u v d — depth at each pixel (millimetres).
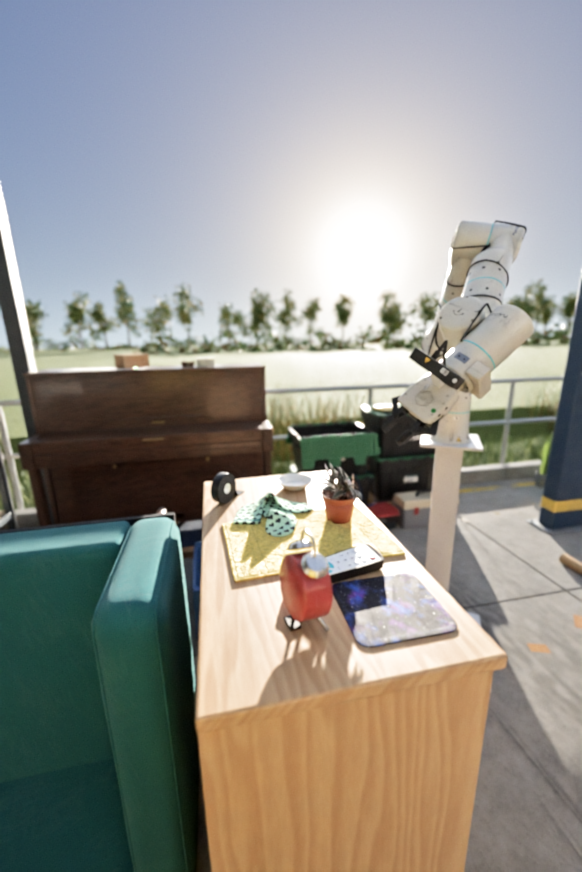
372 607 618
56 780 1053
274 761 494
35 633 962
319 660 521
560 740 1325
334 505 877
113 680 713
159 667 740
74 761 1081
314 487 1132
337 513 882
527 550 2492
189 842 897
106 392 2341
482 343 812
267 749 486
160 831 832
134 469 2507
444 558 1610
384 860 595
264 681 490
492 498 3302
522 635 1787
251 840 522
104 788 1032
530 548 2515
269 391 3167
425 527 2816
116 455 2208
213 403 2494
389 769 544
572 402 2498
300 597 531
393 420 884
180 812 847
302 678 494
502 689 1517
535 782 1203
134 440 2210
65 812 982
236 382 2490
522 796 1167
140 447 2227
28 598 934
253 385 2519
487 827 1095
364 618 594
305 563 535
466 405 1434
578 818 1114
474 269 1030
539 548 2514
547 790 1181
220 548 807
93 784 1042
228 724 453
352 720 505
